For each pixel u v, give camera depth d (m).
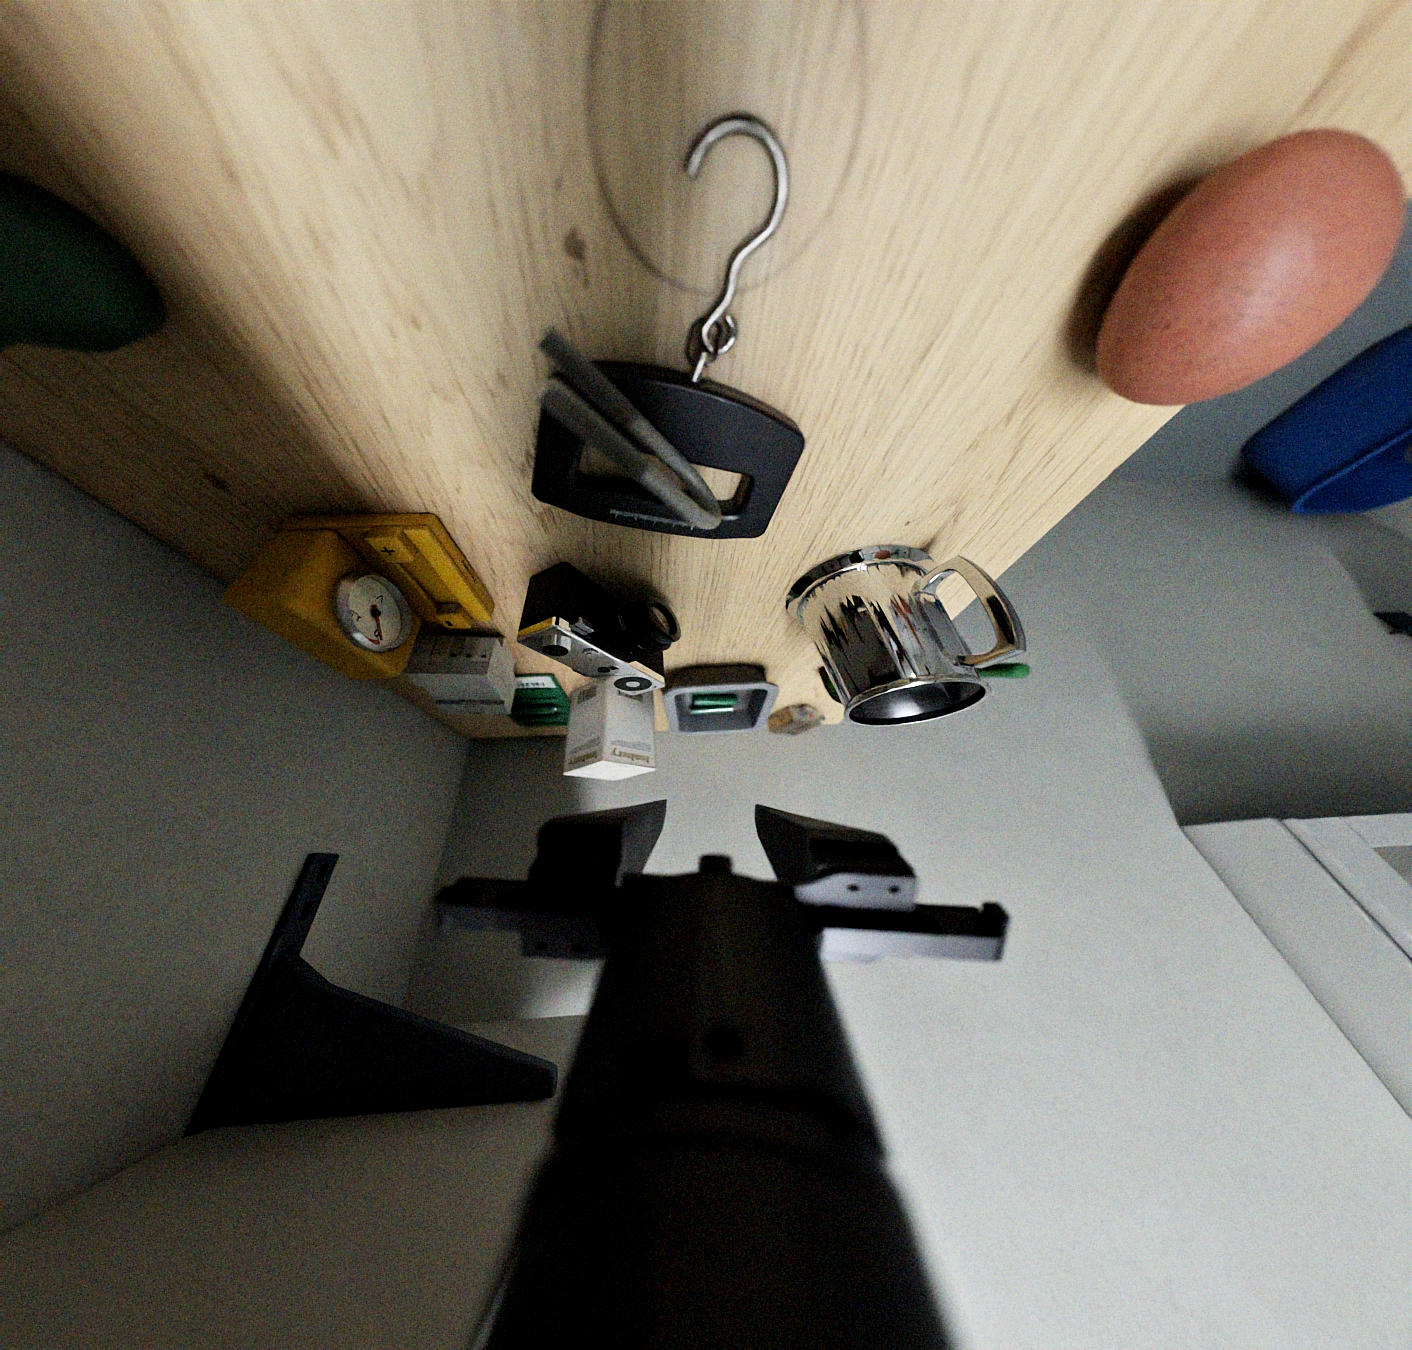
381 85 0.105
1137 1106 0.385
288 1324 0.125
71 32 0.097
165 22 0.096
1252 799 0.571
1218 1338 0.310
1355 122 0.119
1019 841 0.529
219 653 0.265
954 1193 0.350
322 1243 0.154
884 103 0.112
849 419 0.191
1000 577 0.853
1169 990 0.438
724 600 0.313
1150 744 0.620
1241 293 0.119
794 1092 0.062
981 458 0.214
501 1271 0.052
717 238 0.134
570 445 0.179
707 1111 0.057
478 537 0.244
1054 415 0.195
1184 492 1.085
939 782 0.576
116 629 0.215
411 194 0.122
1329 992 0.426
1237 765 0.602
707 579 0.290
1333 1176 0.361
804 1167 0.053
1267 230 0.110
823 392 0.180
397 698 0.438
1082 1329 0.311
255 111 0.108
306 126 0.110
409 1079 0.249
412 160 0.116
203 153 0.113
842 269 0.143
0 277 0.108
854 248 0.138
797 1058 0.067
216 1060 0.249
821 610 0.278
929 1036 0.411
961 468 0.218
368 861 0.383
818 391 0.179
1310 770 0.600
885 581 0.259
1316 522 1.010
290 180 0.118
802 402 0.183
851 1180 0.054
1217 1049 0.410
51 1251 0.157
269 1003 0.269
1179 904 0.489
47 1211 0.178
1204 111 0.116
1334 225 0.107
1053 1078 0.395
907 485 0.226
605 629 0.269
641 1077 0.069
